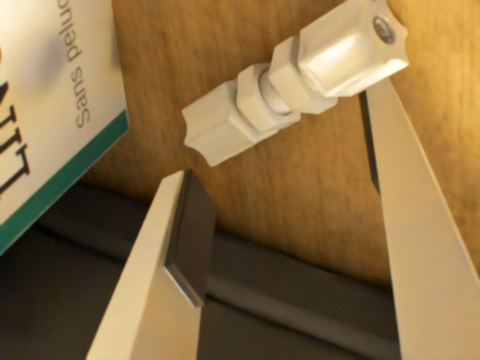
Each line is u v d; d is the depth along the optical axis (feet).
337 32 0.554
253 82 0.615
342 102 0.645
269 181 0.737
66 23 0.650
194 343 0.465
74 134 0.702
